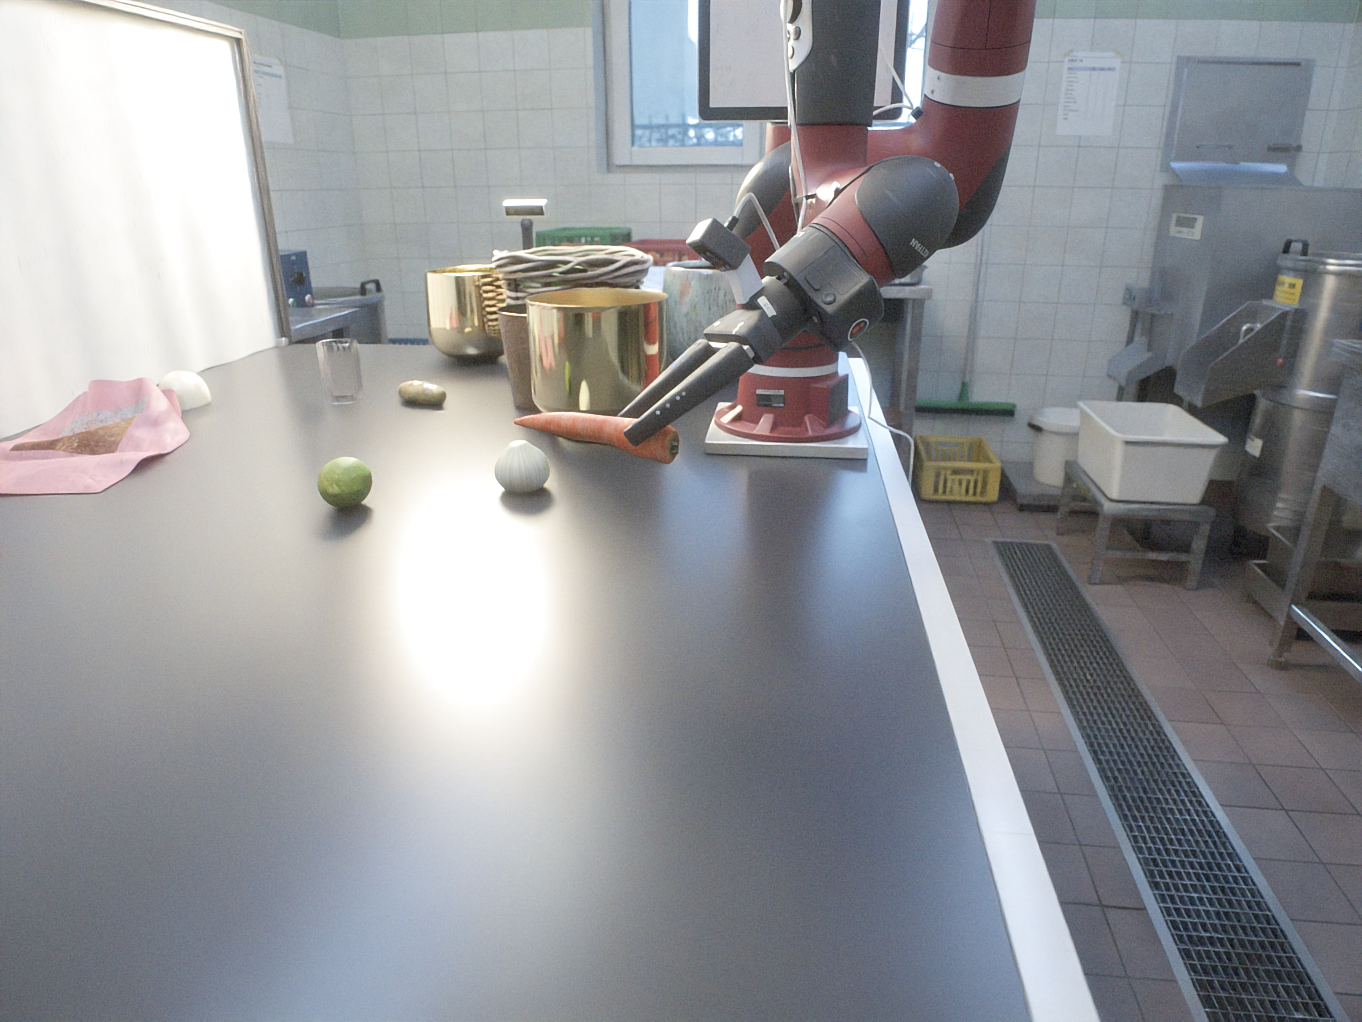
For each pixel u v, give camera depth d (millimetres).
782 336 727
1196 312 2915
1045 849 1623
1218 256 2806
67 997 368
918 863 450
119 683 614
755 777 518
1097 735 1969
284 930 408
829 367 1140
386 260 3844
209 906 421
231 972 384
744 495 987
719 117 1053
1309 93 3050
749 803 496
